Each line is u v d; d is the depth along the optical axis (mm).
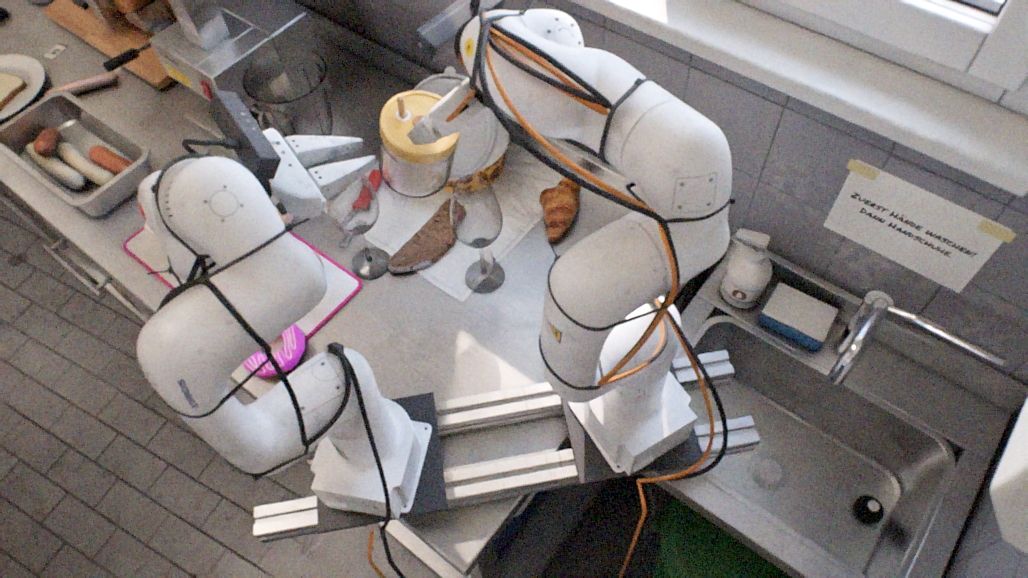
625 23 1057
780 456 1223
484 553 1019
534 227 1303
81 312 2320
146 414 2110
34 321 2308
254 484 1981
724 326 1216
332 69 1568
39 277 2406
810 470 1208
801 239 1163
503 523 1020
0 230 2528
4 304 2349
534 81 627
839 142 989
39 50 1648
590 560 1837
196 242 610
